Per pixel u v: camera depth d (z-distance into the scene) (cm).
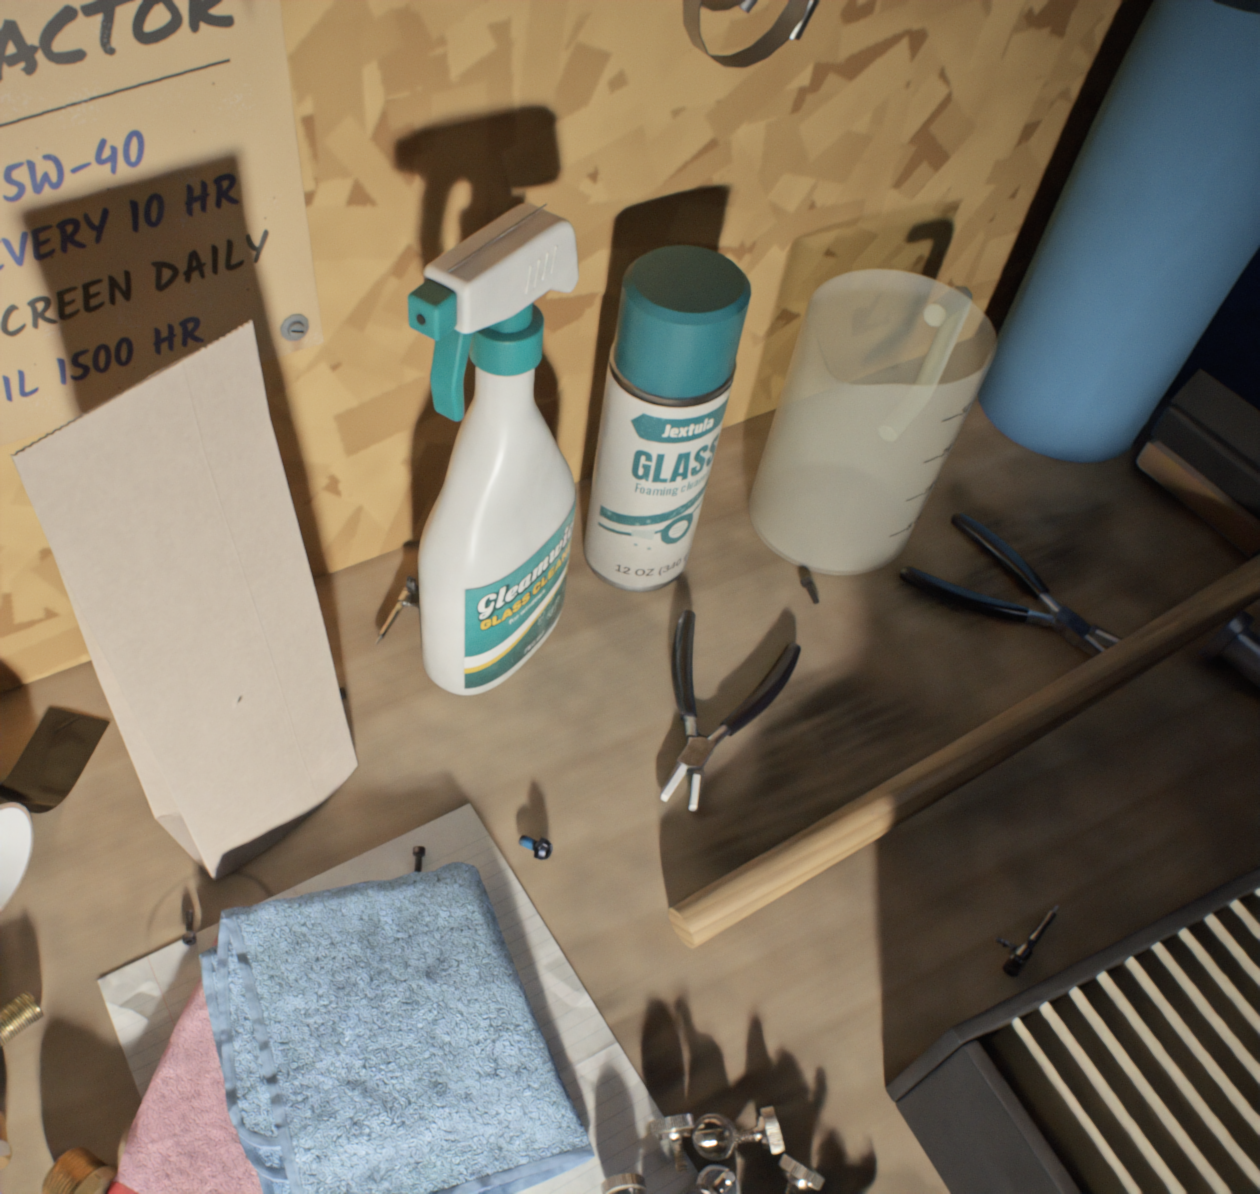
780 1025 54.2
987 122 67.1
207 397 40.8
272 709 53.5
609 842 59.7
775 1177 50.2
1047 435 75.9
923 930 57.1
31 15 39.3
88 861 58.8
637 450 60.5
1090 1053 47.0
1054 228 69.2
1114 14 65.2
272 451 44.9
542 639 66.3
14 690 65.1
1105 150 63.3
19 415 51.6
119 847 59.3
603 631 68.0
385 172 51.3
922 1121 49.9
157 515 42.4
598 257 61.1
